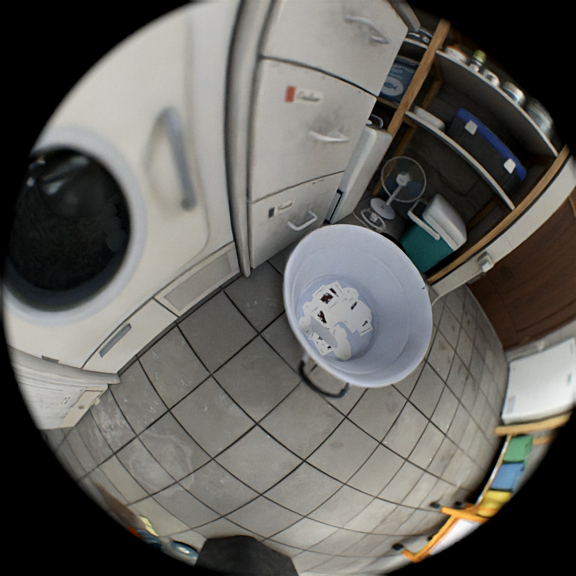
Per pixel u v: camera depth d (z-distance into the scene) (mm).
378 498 281
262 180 292
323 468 351
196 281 425
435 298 773
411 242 774
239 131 190
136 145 93
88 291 150
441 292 764
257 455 344
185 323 479
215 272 470
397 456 385
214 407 389
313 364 514
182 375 405
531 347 492
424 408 492
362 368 406
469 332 736
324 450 385
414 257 808
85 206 259
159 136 108
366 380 310
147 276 237
